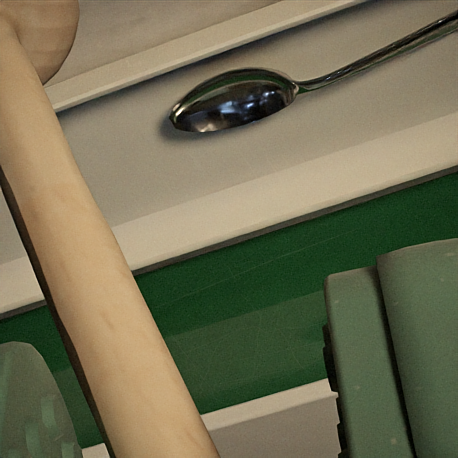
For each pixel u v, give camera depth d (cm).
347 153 50.4
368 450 6.7
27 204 10.4
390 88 47.9
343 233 53.1
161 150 49.3
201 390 51.7
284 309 52.3
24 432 7.9
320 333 51.0
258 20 43.4
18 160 10.8
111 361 9.1
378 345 7.3
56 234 10.1
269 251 54.0
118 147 48.9
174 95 47.0
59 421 8.4
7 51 12.0
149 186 50.9
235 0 44.2
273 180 51.2
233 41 43.2
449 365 6.9
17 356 8.1
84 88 44.7
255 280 53.5
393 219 52.6
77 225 10.1
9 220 51.6
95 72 45.2
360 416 6.9
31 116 11.2
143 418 8.7
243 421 50.1
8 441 7.5
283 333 51.7
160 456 8.4
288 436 51.4
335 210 54.0
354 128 49.4
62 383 54.4
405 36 44.7
